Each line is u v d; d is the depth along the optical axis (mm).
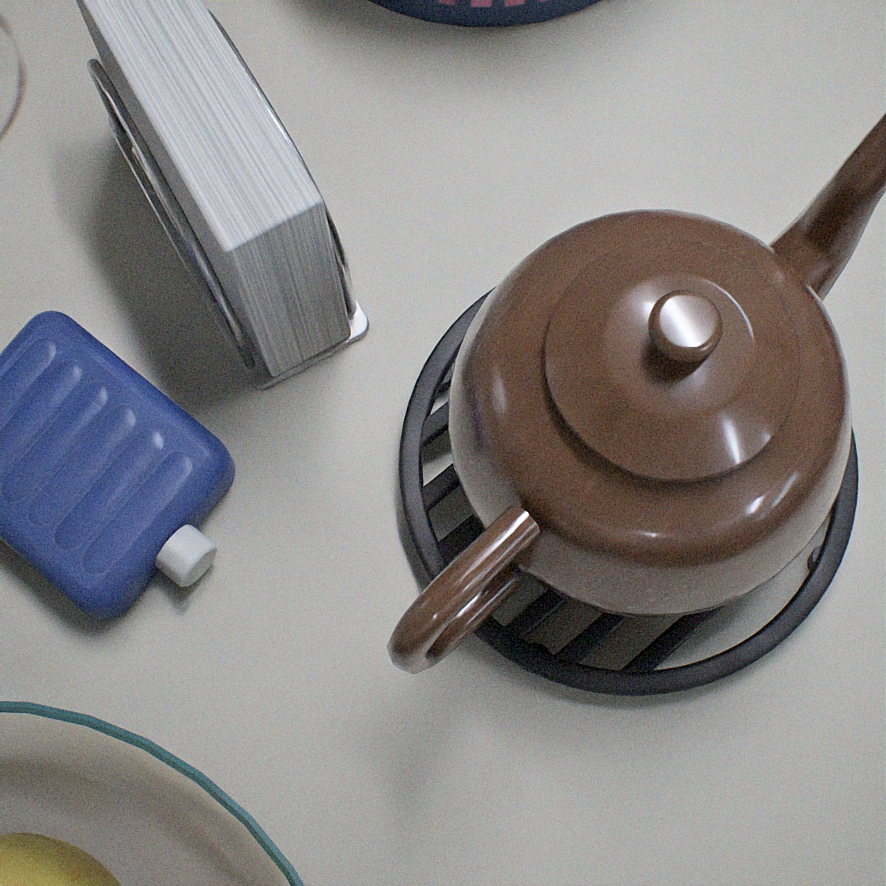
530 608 536
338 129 618
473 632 537
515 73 626
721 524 438
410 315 591
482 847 526
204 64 483
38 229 605
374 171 611
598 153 613
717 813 529
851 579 556
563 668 529
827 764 534
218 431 577
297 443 575
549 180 609
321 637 551
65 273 599
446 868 524
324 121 619
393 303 593
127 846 502
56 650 550
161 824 494
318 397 581
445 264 598
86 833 503
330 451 574
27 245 603
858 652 547
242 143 473
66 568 529
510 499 456
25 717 452
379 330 589
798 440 443
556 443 442
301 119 620
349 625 553
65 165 615
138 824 498
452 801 532
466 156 613
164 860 499
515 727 540
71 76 629
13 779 494
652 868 523
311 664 548
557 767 535
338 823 529
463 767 536
